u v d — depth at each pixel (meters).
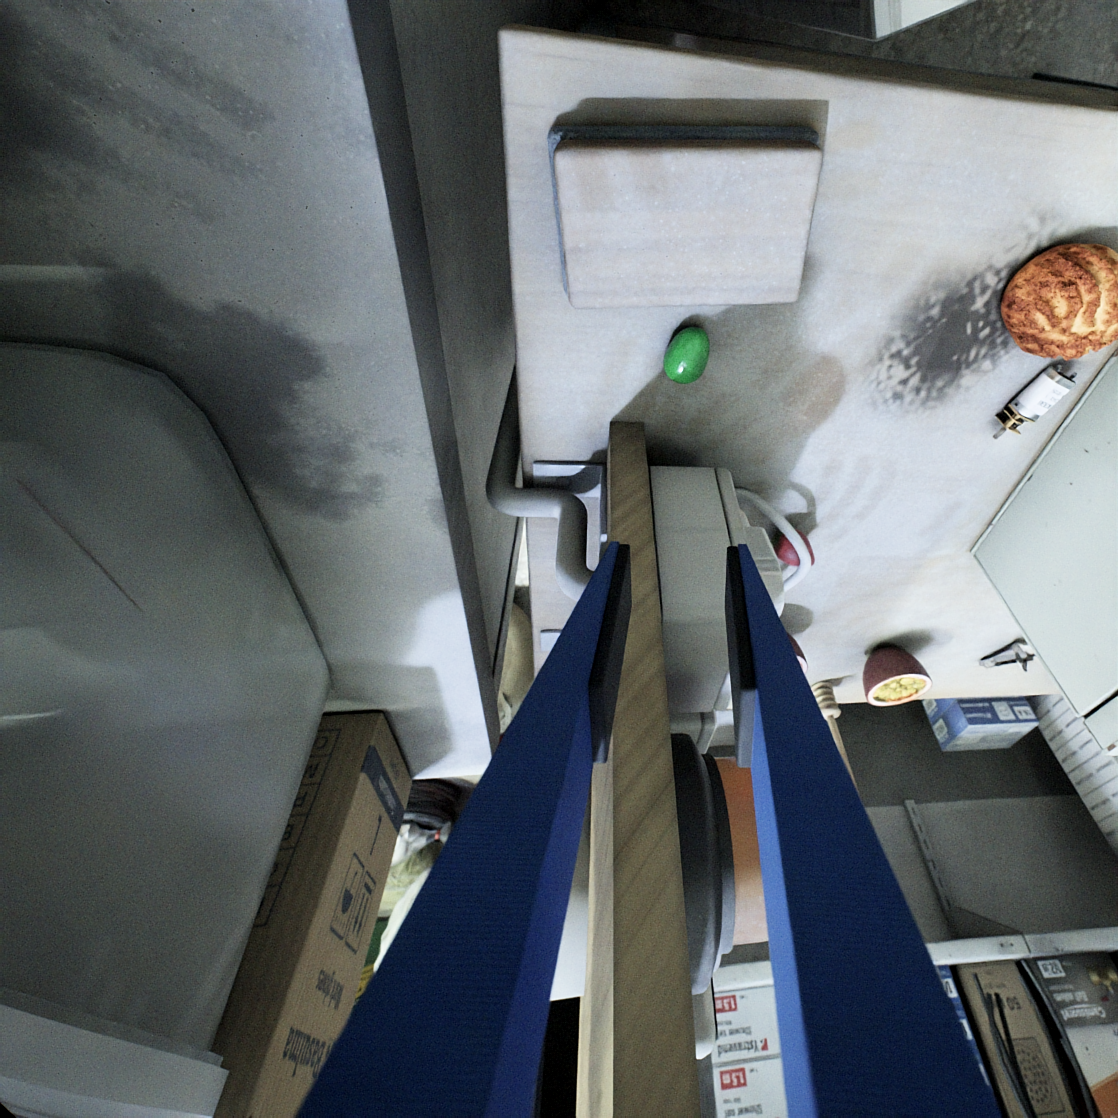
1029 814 1.754
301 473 0.235
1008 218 0.238
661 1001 0.126
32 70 0.145
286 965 0.276
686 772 0.178
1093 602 0.297
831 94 0.201
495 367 0.421
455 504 0.278
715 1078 1.102
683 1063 0.120
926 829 1.682
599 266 0.204
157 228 0.170
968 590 0.427
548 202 0.215
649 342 0.259
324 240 0.177
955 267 0.251
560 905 0.057
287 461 0.231
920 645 0.475
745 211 0.197
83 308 0.183
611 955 0.135
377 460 0.235
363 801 0.340
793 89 0.199
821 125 0.207
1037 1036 1.207
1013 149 0.220
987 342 0.279
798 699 0.066
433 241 0.246
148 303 0.184
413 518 0.259
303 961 0.279
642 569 0.216
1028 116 0.213
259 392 0.209
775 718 0.064
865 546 0.377
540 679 0.069
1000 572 0.362
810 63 0.682
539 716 0.064
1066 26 0.866
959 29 0.852
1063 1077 1.113
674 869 0.144
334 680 0.340
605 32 0.422
